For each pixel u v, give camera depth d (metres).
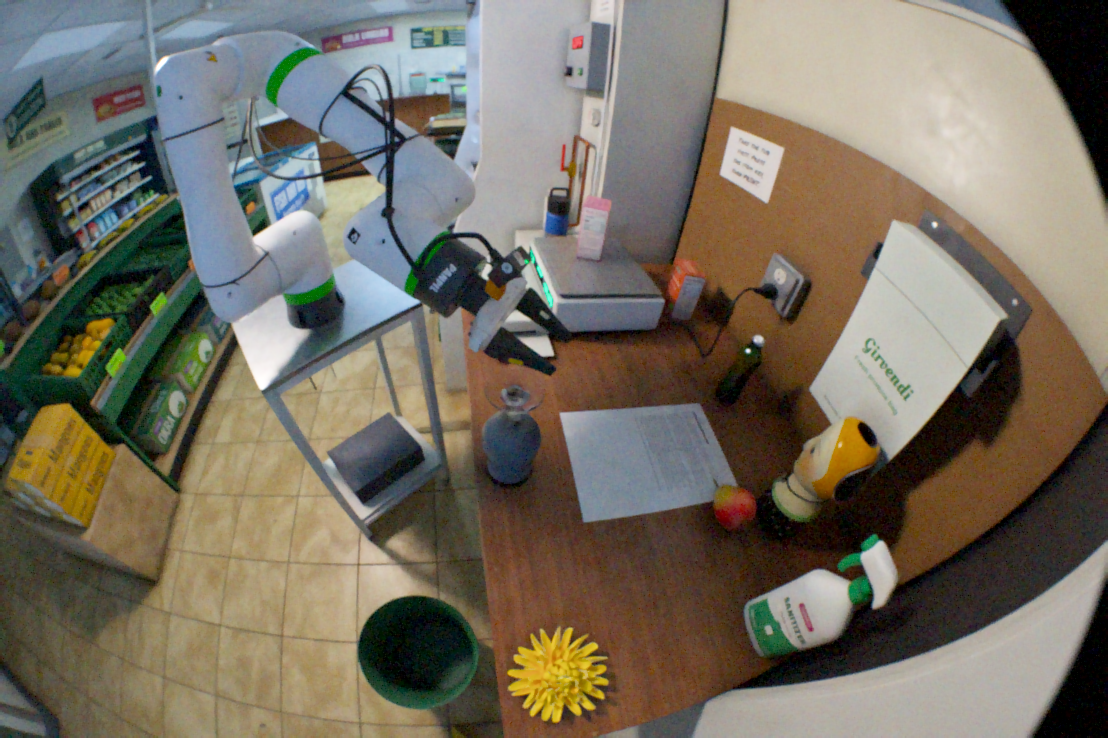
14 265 1.394
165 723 0.618
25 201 1.310
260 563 1.197
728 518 0.459
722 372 0.738
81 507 0.726
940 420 0.274
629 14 0.534
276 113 4.412
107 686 0.604
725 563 0.457
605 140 0.823
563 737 0.311
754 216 0.669
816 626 0.258
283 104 0.410
